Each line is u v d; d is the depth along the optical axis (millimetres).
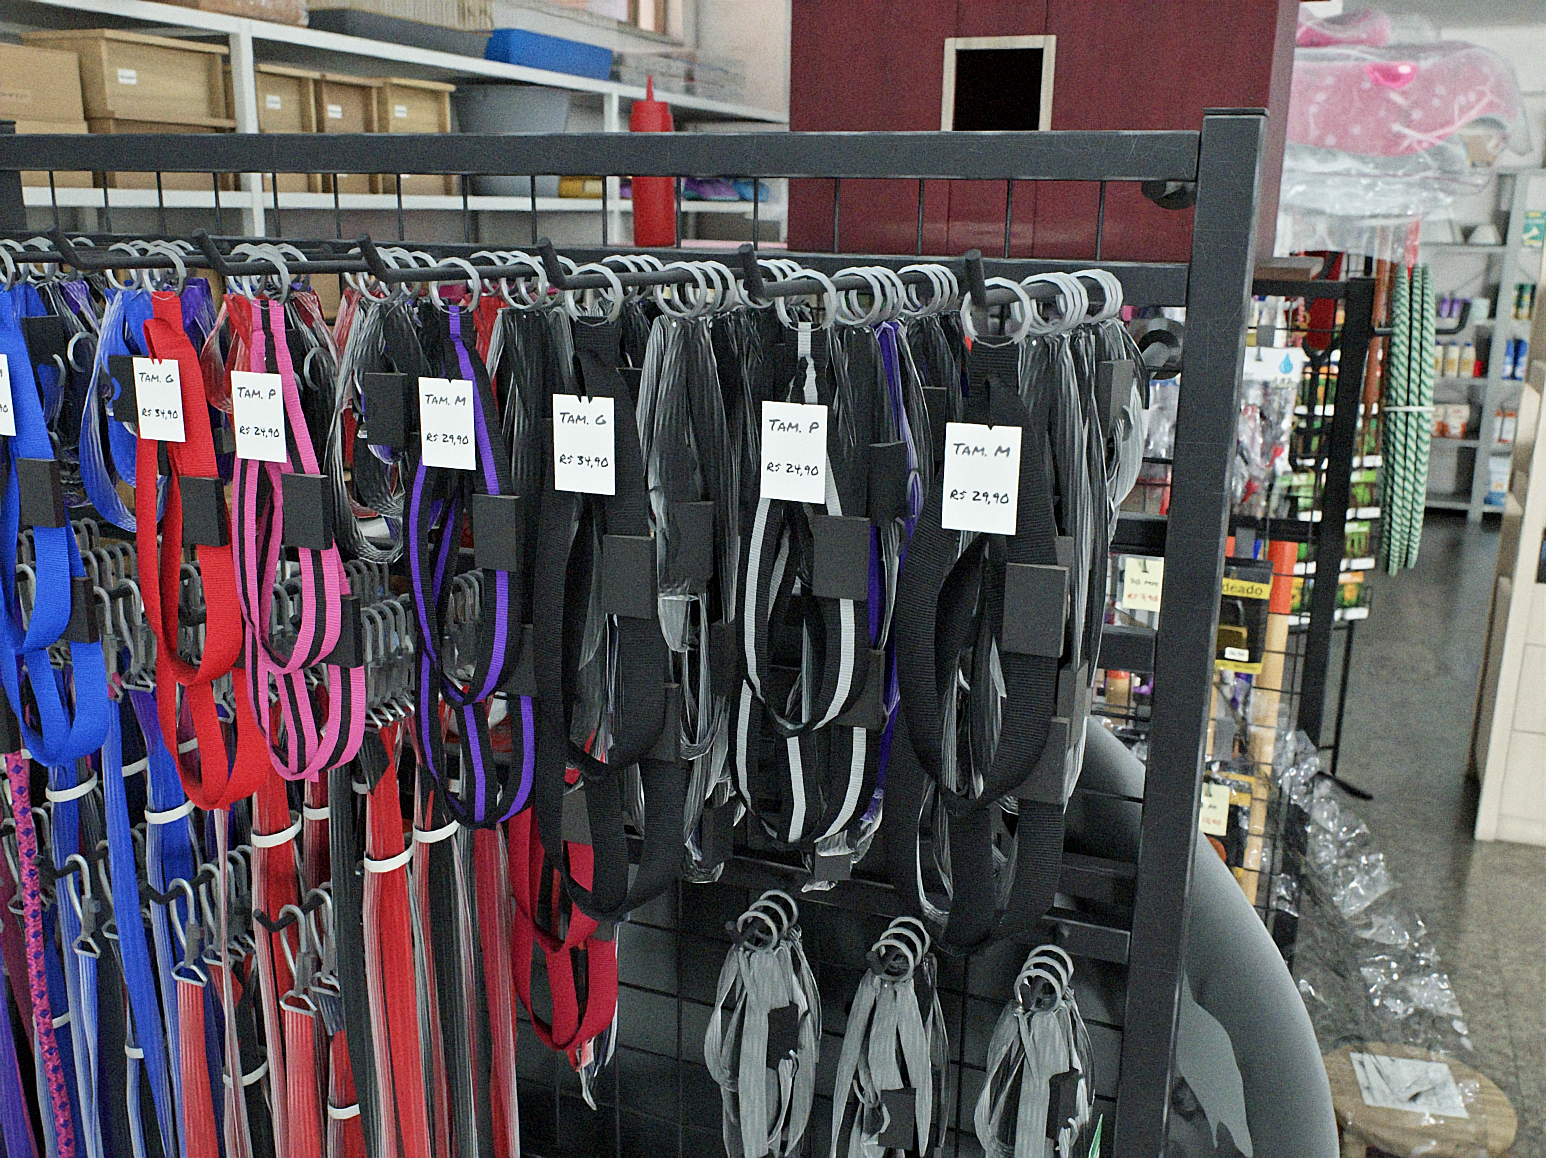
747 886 927
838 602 601
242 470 673
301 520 662
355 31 2739
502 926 965
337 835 812
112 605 954
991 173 766
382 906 853
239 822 963
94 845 957
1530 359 4497
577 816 851
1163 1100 851
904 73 1632
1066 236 1607
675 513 671
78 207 2603
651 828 643
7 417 716
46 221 2567
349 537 768
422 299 751
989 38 1584
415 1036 883
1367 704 5567
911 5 1612
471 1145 958
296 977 854
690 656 827
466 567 952
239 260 745
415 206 2873
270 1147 1031
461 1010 929
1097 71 1554
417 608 686
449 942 912
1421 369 1579
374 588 943
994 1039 809
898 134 780
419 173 899
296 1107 875
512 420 718
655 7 4756
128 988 900
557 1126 1058
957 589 565
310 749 705
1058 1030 798
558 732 641
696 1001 988
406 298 740
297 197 2556
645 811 642
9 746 893
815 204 1707
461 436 647
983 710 658
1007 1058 839
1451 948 3718
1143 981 838
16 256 719
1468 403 9196
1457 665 6071
